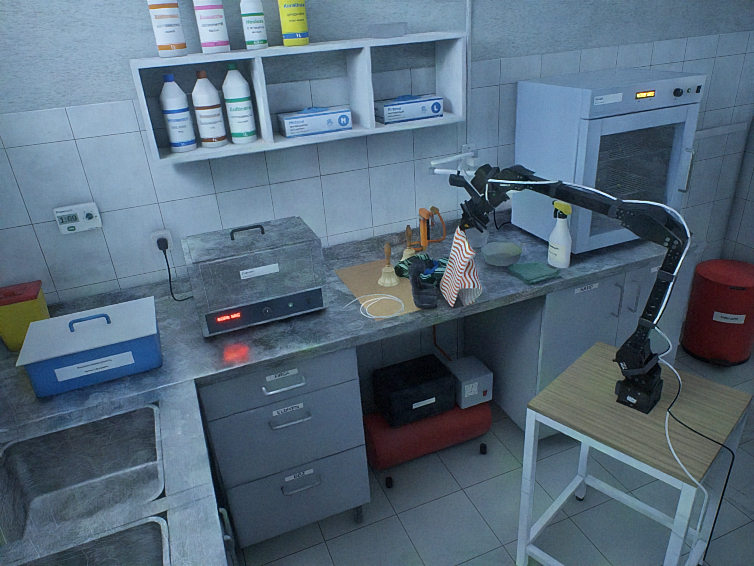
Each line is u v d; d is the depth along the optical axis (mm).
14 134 1719
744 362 2942
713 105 2758
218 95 1783
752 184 2971
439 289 1980
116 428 1476
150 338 1598
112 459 1507
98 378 1585
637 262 2088
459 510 2212
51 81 1708
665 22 2467
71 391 1567
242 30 1849
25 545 1102
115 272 1996
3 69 1652
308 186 2140
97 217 1873
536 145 2192
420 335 2637
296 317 1866
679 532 1420
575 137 1977
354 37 1993
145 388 1556
